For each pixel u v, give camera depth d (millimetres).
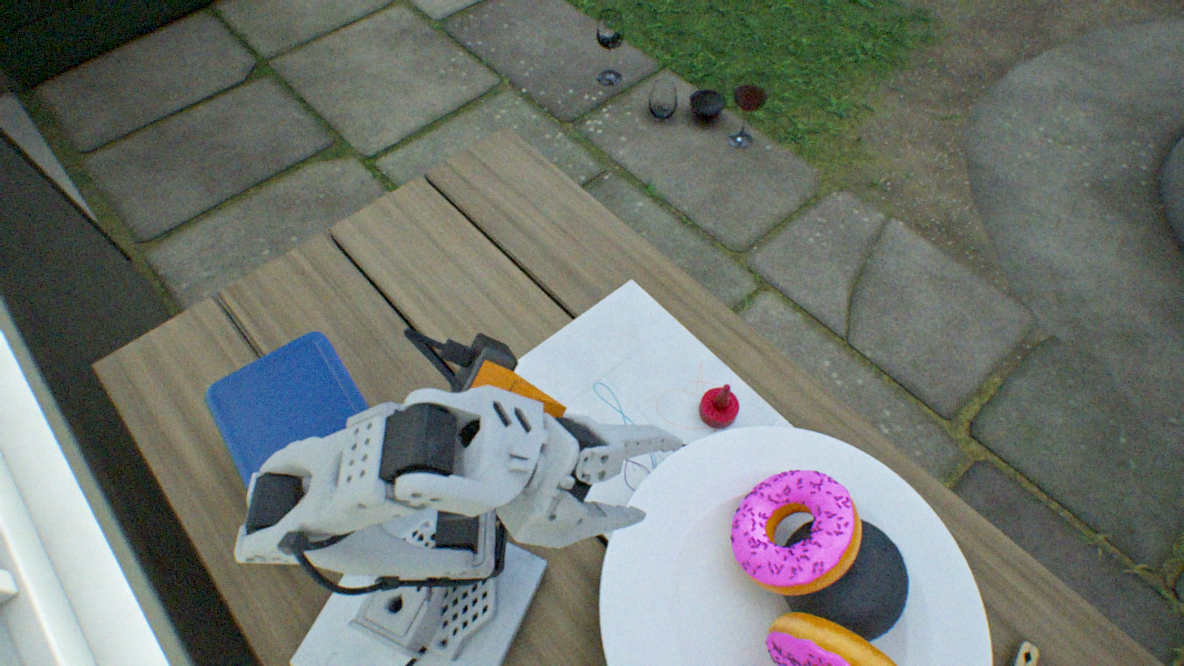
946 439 1474
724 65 2185
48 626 461
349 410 551
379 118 2027
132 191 1851
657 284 710
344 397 558
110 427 705
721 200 1857
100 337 917
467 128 2008
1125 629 1264
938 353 1592
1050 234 1798
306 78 2125
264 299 694
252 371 569
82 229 1373
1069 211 1844
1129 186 1899
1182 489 1414
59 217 1246
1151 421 1499
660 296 701
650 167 1926
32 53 2032
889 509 543
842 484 556
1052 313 1657
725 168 1926
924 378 1554
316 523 323
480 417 325
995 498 1400
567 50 2220
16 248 855
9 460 565
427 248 734
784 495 523
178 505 576
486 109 2057
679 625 508
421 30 2269
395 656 498
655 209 1836
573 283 710
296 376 568
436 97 2083
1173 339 1618
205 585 635
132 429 614
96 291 1091
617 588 504
